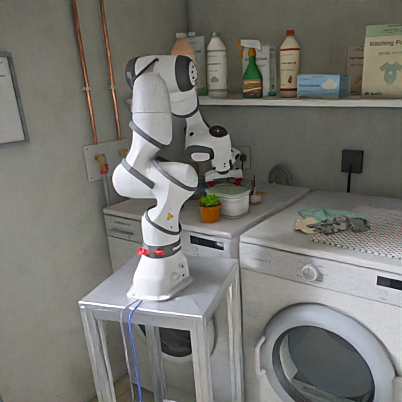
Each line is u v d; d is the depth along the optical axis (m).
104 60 1.835
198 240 1.593
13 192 1.587
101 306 1.229
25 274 1.685
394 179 1.941
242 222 1.614
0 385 1.672
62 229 1.796
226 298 1.622
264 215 1.705
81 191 1.846
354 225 1.468
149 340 1.694
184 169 1.201
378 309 1.291
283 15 1.967
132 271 1.431
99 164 1.898
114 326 2.155
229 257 1.539
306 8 1.902
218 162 1.640
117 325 2.172
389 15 1.736
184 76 1.211
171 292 1.265
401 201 1.811
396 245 1.348
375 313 1.301
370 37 1.391
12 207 1.593
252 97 1.715
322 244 1.385
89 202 1.893
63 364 1.919
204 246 1.587
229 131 2.334
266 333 1.511
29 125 1.596
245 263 1.507
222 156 1.617
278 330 1.473
